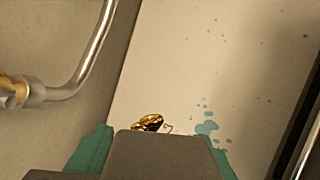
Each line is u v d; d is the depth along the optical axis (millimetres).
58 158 408
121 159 75
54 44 333
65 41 350
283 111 366
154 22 427
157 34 425
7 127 302
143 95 424
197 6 409
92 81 435
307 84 349
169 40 418
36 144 354
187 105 403
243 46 386
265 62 376
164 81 416
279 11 376
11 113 301
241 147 378
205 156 82
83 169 127
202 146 89
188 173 72
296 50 366
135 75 430
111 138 167
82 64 337
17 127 315
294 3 371
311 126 197
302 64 363
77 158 136
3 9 257
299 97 360
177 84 410
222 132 386
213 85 394
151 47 426
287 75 367
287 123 363
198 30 406
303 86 361
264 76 375
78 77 333
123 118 431
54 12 318
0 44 265
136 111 426
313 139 185
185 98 405
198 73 402
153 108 418
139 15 436
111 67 479
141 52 430
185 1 415
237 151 379
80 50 384
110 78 487
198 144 90
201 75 400
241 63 385
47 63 331
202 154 83
